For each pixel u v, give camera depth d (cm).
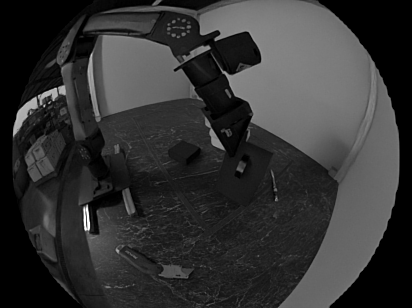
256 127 73.6
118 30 10.6
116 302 9.2
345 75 23.4
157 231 25.7
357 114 25.7
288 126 59.5
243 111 20.0
